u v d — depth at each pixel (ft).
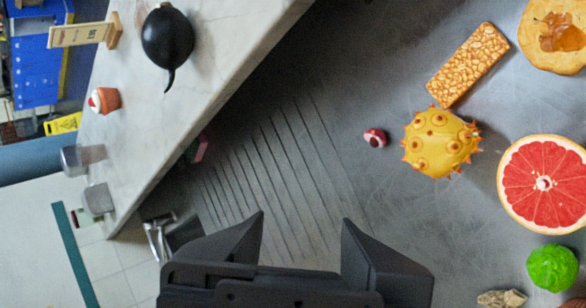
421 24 1.740
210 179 3.649
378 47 1.947
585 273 1.422
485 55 1.509
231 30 1.824
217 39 1.931
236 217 3.453
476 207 1.738
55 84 21.973
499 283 1.723
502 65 1.511
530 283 1.607
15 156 4.996
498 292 1.687
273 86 2.646
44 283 4.746
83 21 16.532
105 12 13.951
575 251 1.438
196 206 4.052
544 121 1.435
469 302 1.867
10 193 4.901
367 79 2.047
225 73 1.945
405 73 1.866
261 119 2.834
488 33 1.478
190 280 0.421
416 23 1.757
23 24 17.140
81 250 5.124
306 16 2.268
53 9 16.800
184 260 0.427
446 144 1.524
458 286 1.898
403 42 1.833
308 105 2.432
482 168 1.677
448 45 1.667
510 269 1.668
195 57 2.138
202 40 2.042
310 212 2.642
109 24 2.904
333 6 2.099
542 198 1.342
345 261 0.612
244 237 0.534
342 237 0.665
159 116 2.711
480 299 1.782
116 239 5.423
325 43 2.207
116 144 3.704
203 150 3.583
